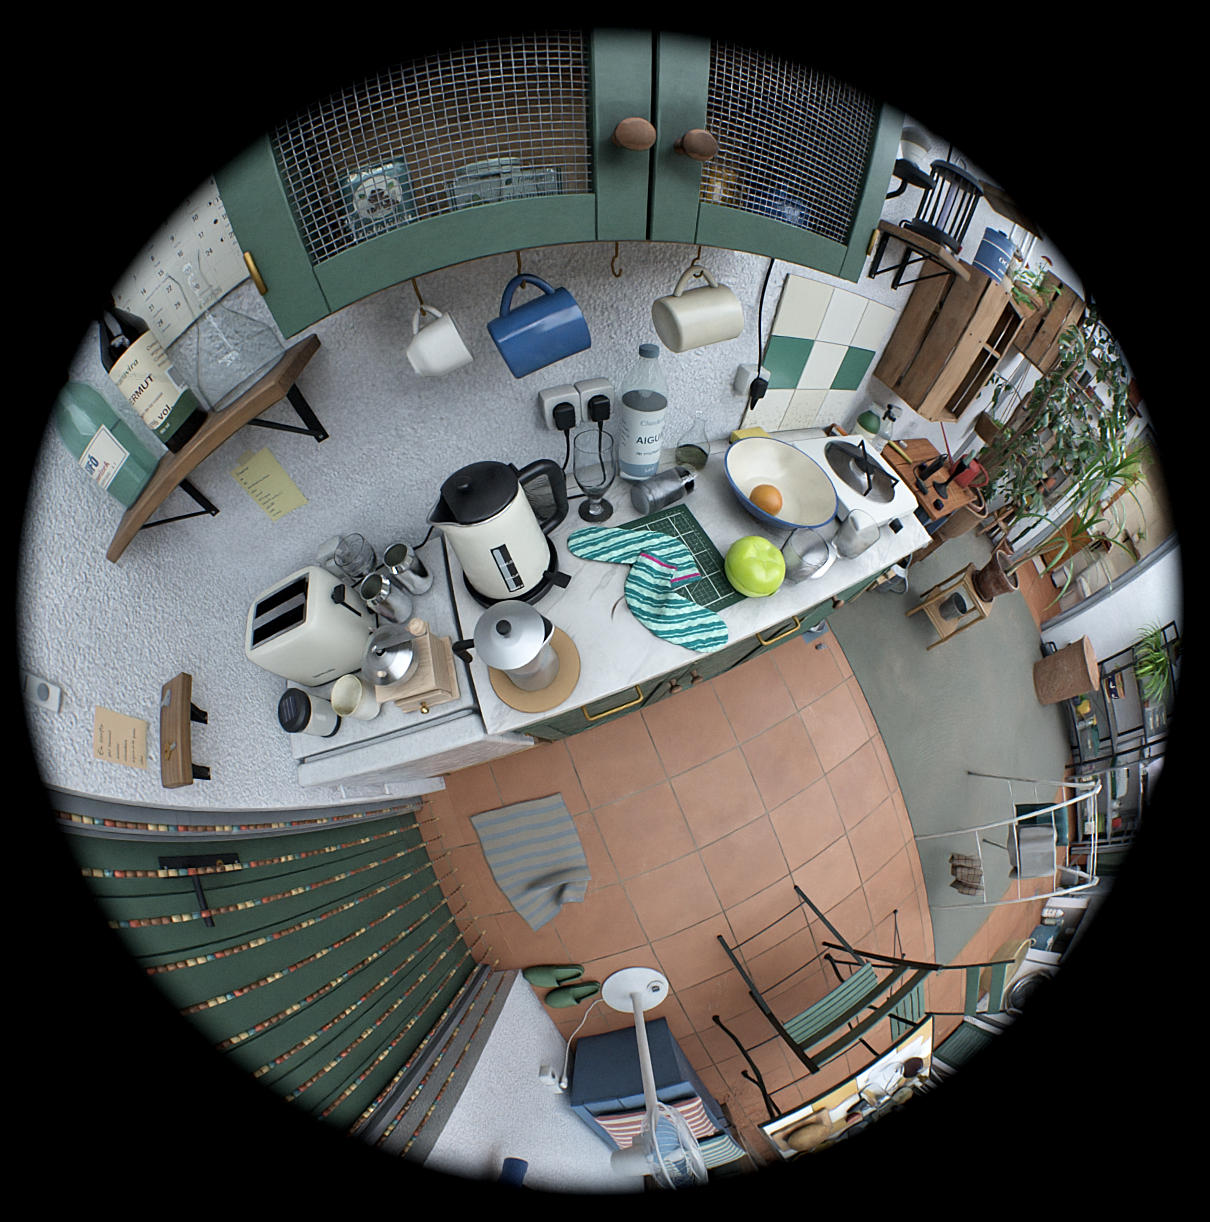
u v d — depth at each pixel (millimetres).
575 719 871
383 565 678
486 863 1083
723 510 676
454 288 304
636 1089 353
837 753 1223
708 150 80
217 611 410
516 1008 653
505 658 382
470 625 578
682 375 575
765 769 1222
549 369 485
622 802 1195
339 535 590
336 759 510
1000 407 1089
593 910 1006
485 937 935
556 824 1152
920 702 1274
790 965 811
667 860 1090
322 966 327
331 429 399
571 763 1260
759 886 1012
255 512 425
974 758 1093
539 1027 651
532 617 403
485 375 452
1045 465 960
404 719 546
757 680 1379
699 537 643
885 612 1492
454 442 544
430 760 592
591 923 980
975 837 885
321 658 480
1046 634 1286
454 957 787
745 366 570
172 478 168
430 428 496
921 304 368
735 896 1003
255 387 195
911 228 177
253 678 478
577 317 253
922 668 1349
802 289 400
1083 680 691
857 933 823
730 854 1084
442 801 1184
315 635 433
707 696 1359
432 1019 460
